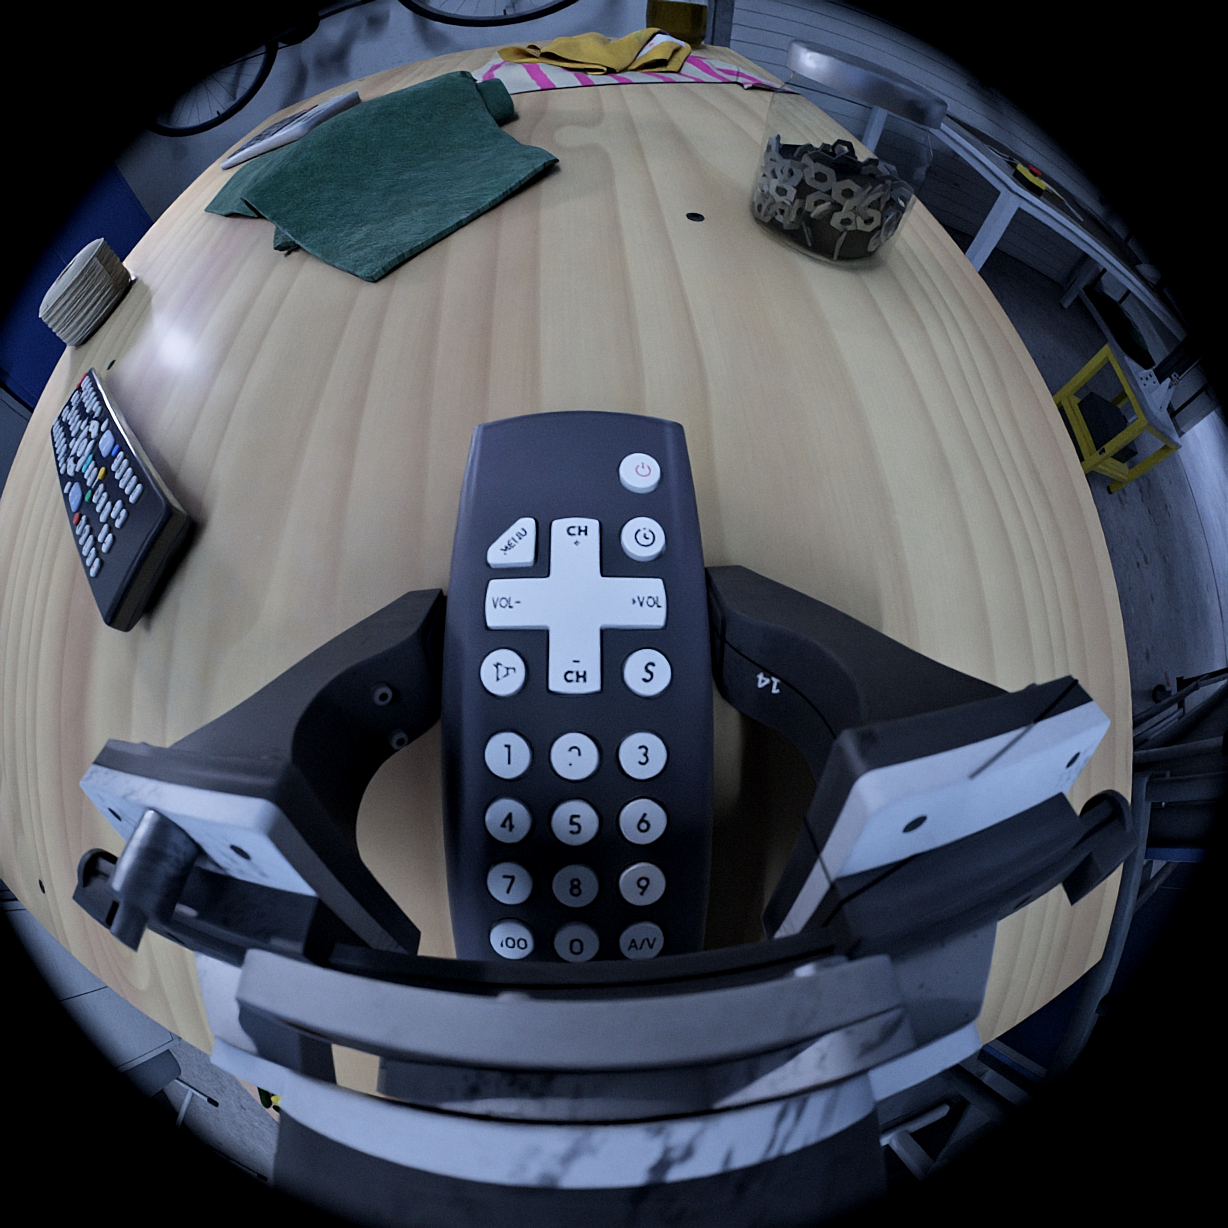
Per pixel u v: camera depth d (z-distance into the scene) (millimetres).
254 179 173
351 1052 91
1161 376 561
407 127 156
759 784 111
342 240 160
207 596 126
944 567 123
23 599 130
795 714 85
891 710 58
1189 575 992
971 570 123
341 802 75
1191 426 985
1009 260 1434
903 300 152
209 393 148
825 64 67
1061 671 114
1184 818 170
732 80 235
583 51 214
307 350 148
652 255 155
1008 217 585
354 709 82
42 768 109
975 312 154
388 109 146
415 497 131
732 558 125
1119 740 105
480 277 153
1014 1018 81
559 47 208
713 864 107
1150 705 881
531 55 226
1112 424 871
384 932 56
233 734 63
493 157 168
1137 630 951
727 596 93
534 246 157
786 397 137
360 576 126
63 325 148
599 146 185
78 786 109
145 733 115
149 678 119
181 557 130
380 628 92
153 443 144
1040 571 122
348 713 81
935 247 167
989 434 135
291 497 133
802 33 646
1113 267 500
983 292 159
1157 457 759
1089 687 112
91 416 130
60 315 138
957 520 127
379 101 143
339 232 161
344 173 156
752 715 94
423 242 155
